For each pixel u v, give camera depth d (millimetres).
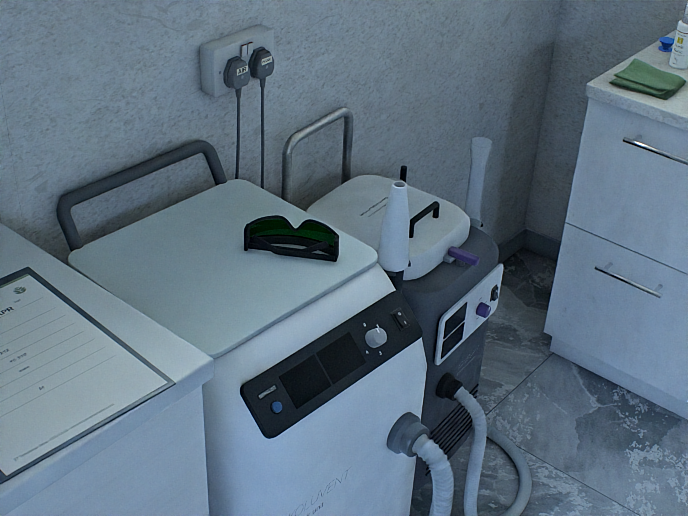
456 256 1854
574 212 2331
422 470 2037
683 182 2112
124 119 1599
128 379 1139
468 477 1987
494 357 2615
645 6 2490
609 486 2247
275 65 1836
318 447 1404
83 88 1508
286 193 1911
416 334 1530
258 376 1355
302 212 1656
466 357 1989
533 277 2929
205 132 1760
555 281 2453
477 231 1966
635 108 2092
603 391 2518
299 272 1512
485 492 2219
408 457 1631
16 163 1465
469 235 1953
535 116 2792
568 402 2479
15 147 1453
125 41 1536
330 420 1414
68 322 1221
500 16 2415
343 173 2072
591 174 2256
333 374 1422
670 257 2209
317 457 1405
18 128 1443
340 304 1477
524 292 2864
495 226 2874
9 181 1466
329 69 1968
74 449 1050
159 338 1209
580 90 2715
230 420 1351
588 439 2371
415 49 2180
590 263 2361
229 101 1777
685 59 2220
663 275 2240
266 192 1706
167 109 1665
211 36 1677
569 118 2775
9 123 1427
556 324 2508
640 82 2116
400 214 1573
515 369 2577
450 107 2400
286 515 1417
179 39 1623
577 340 2484
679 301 2240
